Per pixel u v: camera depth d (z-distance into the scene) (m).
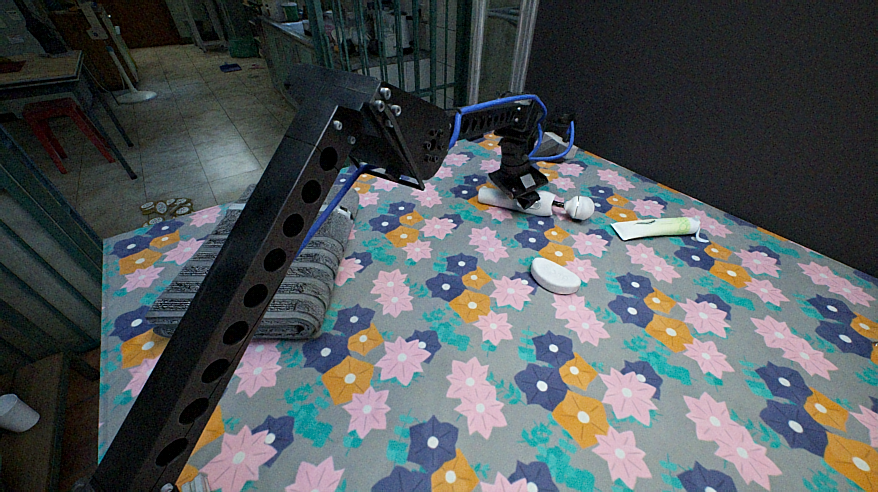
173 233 0.739
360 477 0.405
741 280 0.654
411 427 0.447
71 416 1.319
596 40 0.911
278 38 3.119
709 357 0.529
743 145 0.746
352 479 0.403
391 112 0.250
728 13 0.687
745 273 0.668
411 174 0.317
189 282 0.528
